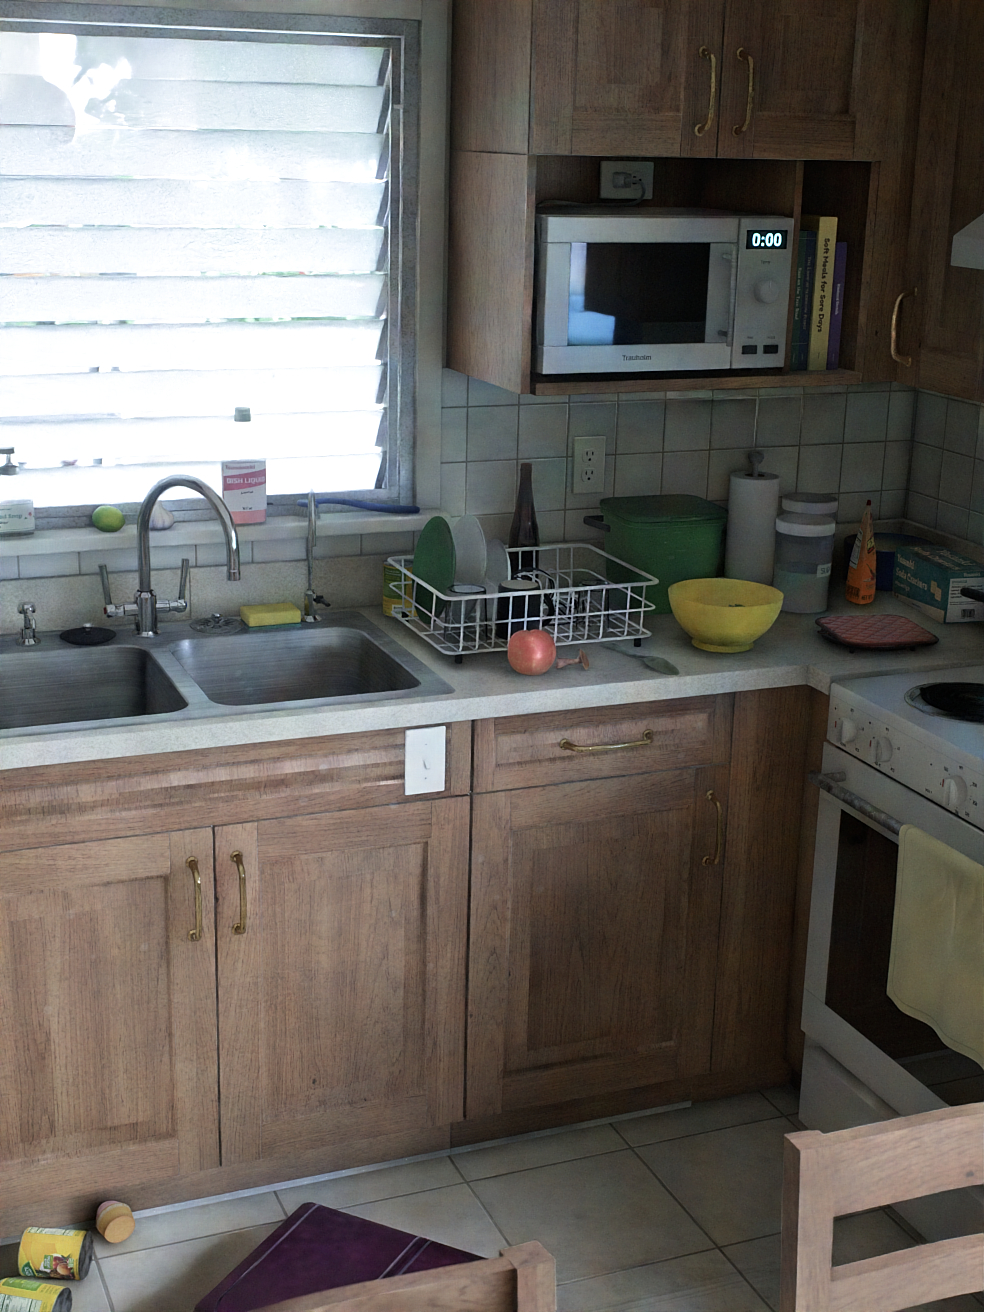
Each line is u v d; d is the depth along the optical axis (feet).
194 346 10.714
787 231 10.518
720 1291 9.608
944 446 12.397
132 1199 10.082
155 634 10.619
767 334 10.656
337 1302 4.512
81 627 10.669
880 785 9.829
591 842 10.355
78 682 10.402
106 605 10.522
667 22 9.907
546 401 11.598
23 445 10.701
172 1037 9.673
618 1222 10.192
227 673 10.734
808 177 11.330
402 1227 10.095
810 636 11.029
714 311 10.480
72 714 10.428
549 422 11.646
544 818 10.186
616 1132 11.108
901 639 10.661
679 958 10.837
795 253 10.699
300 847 9.650
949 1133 5.442
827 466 12.550
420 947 10.135
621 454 11.909
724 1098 11.531
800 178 10.576
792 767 10.752
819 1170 5.258
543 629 11.033
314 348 11.238
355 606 11.433
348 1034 10.084
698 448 12.119
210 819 9.406
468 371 10.943
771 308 10.619
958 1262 5.535
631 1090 11.219
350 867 9.812
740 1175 10.683
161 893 9.442
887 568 12.129
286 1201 10.311
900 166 10.773
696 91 10.070
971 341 10.396
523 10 9.745
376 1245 9.372
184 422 10.812
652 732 10.290
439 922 10.107
